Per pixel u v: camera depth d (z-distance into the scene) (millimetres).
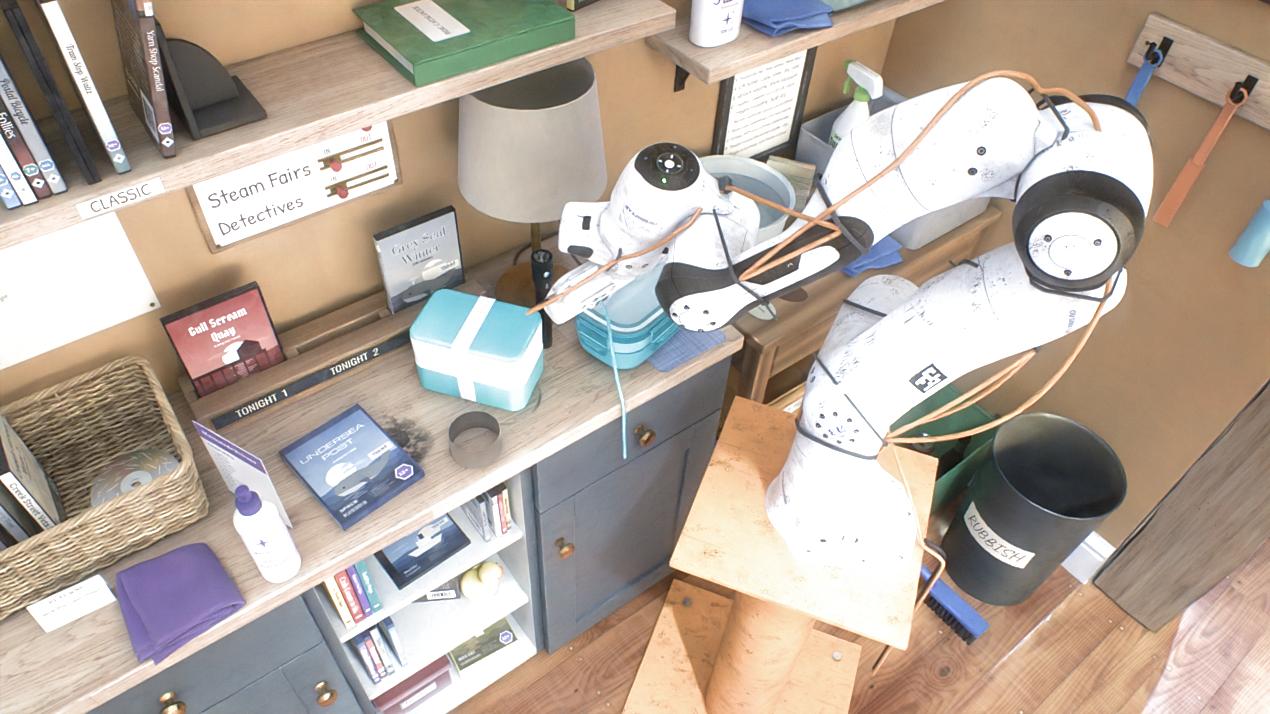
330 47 1080
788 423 1371
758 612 1399
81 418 1175
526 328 1253
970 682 1897
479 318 1262
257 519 995
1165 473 1782
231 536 1129
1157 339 1671
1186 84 1410
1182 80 1413
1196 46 1372
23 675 988
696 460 1658
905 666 1918
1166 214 1502
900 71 1903
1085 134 723
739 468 1306
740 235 948
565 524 1485
